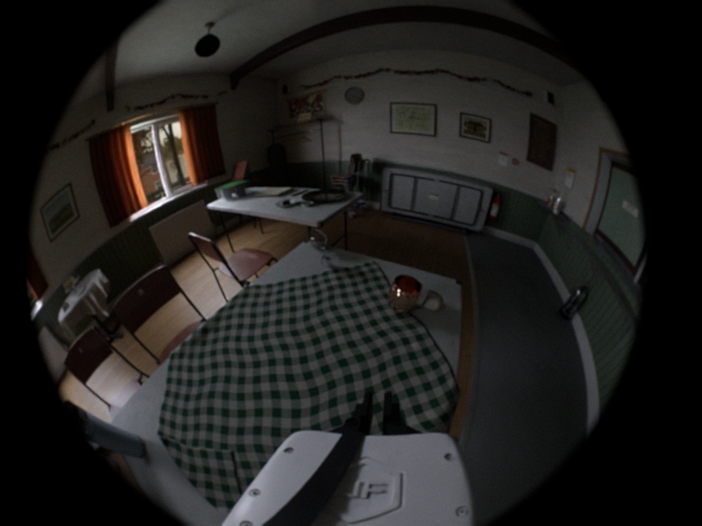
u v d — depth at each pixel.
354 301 0.570
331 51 1.660
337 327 0.491
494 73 0.976
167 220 1.866
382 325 0.486
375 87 2.060
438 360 0.370
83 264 0.701
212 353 0.400
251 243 2.460
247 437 0.227
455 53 1.095
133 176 1.212
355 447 0.057
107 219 0.999
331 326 0.494
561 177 1.083
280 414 0.287
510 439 0.332
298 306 0.561
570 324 0.729
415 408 0.281
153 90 0.860
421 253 2.043
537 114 0.921
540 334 0.847
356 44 1.440
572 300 0.735
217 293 1.616
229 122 2.267
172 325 1.218
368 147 2.753
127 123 0.778
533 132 1.135
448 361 0.362
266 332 0.477
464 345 1.026
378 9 0.599
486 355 0.907
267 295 0.604
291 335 0.471
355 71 1.994
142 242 1.605
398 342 0.434
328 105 2.583
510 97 1.071
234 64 1.480
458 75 1.311
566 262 1.057
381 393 0.325
